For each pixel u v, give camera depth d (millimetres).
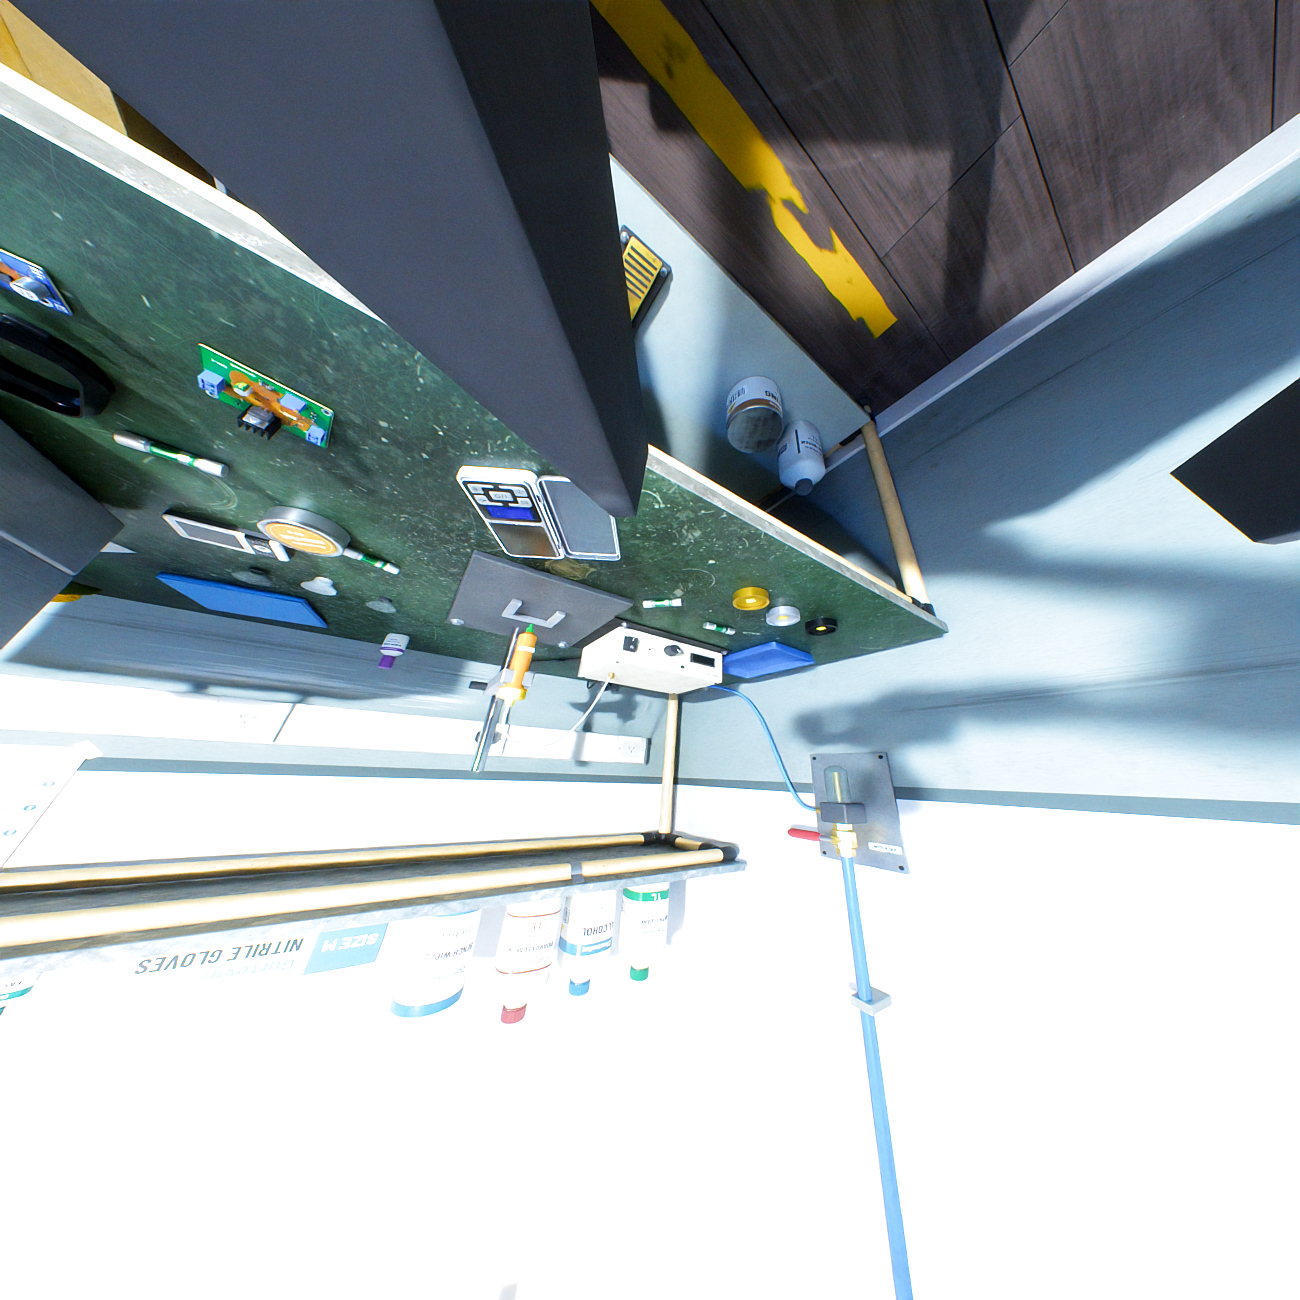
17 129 145
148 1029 489
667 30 440
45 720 505
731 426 717
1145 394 518
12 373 231
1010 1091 416
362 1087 571
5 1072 430
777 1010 643
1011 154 517
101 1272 422
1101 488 523
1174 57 445
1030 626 536
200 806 575
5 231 174
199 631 639
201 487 333
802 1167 544
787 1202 545
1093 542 511
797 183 549
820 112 490
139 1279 432
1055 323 644
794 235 601
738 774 888
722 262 637
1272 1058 313
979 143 509
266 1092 522
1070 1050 394
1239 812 361
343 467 305
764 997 668
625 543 391
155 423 271
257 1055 528
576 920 637
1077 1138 374
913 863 556
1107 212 566
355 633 690
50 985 462
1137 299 561
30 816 492
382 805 696
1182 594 434
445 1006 497
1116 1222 344
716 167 538
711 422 821
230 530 383
